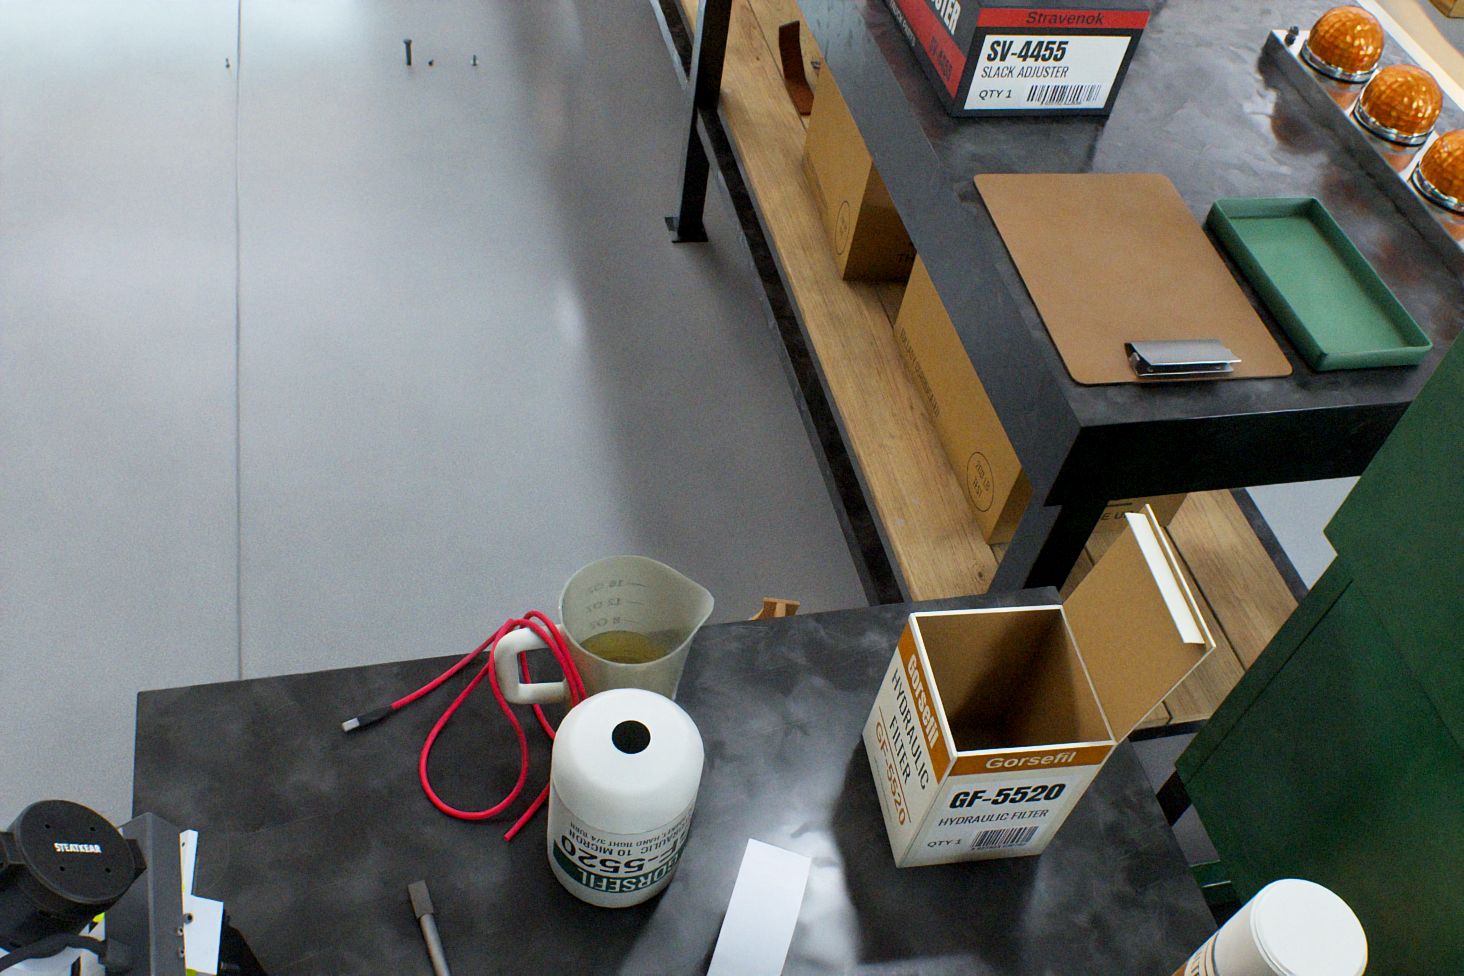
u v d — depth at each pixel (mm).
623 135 3006
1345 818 1180
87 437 2217
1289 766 1250
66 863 609
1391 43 1740
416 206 2734
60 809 631
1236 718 1324
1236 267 1348
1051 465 1224
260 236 2603
